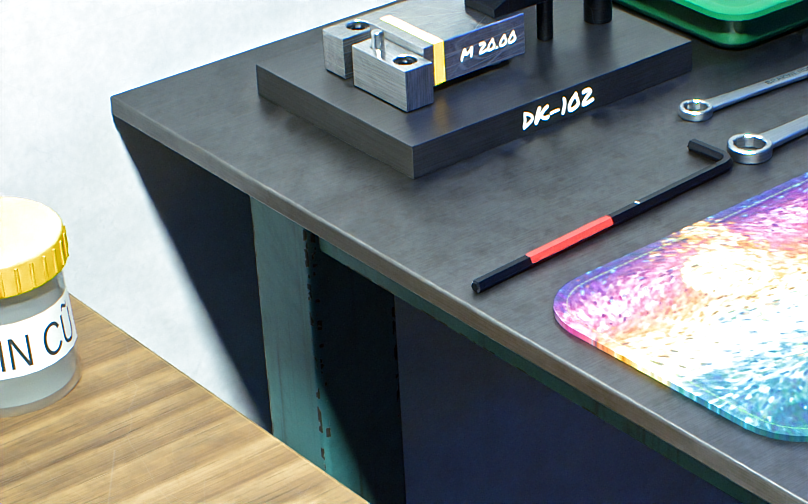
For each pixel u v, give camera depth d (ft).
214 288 3.937
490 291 3.088
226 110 3.568
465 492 4.584
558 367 2.950
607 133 3.478
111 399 3.315
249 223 3.926
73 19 3.527
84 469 3.167
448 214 3.272
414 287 3.143
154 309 3.871
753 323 2.988
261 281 3.746
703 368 2.899
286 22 3.796
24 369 3.246
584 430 4.744
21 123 3.545
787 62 3.680
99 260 3.753
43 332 3.242
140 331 3.871
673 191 3.292
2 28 3.453
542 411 4.632
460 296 3.078
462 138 3.392
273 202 3.350
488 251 3.180
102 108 3.631
